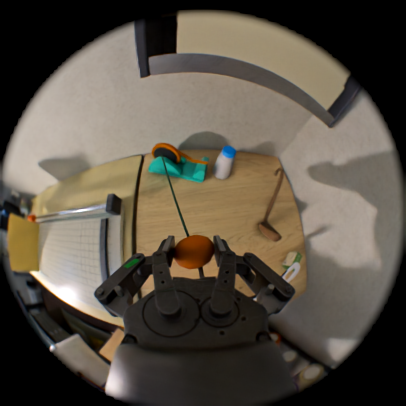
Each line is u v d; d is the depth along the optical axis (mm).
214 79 154
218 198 352
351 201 142
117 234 274
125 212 313
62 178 314
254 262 86
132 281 71
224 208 344
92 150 277
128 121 235
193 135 346
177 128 308
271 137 345
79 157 271
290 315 322
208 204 343
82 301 180
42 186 248
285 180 408
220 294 51
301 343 156
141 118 240
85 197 311
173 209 330
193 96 204
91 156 301
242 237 323
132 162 368
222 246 115
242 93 190
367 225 83
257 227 336
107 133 243
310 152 269
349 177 136
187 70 69
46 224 224
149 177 354
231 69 67
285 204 372
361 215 106
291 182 408
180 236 310
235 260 91
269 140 362
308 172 305
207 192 354
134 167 362
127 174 352
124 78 100
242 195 363
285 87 73
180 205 335
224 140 377
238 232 326
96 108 141
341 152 140
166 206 330
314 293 240
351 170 123
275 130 308
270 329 405
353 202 134
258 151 432
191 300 55
